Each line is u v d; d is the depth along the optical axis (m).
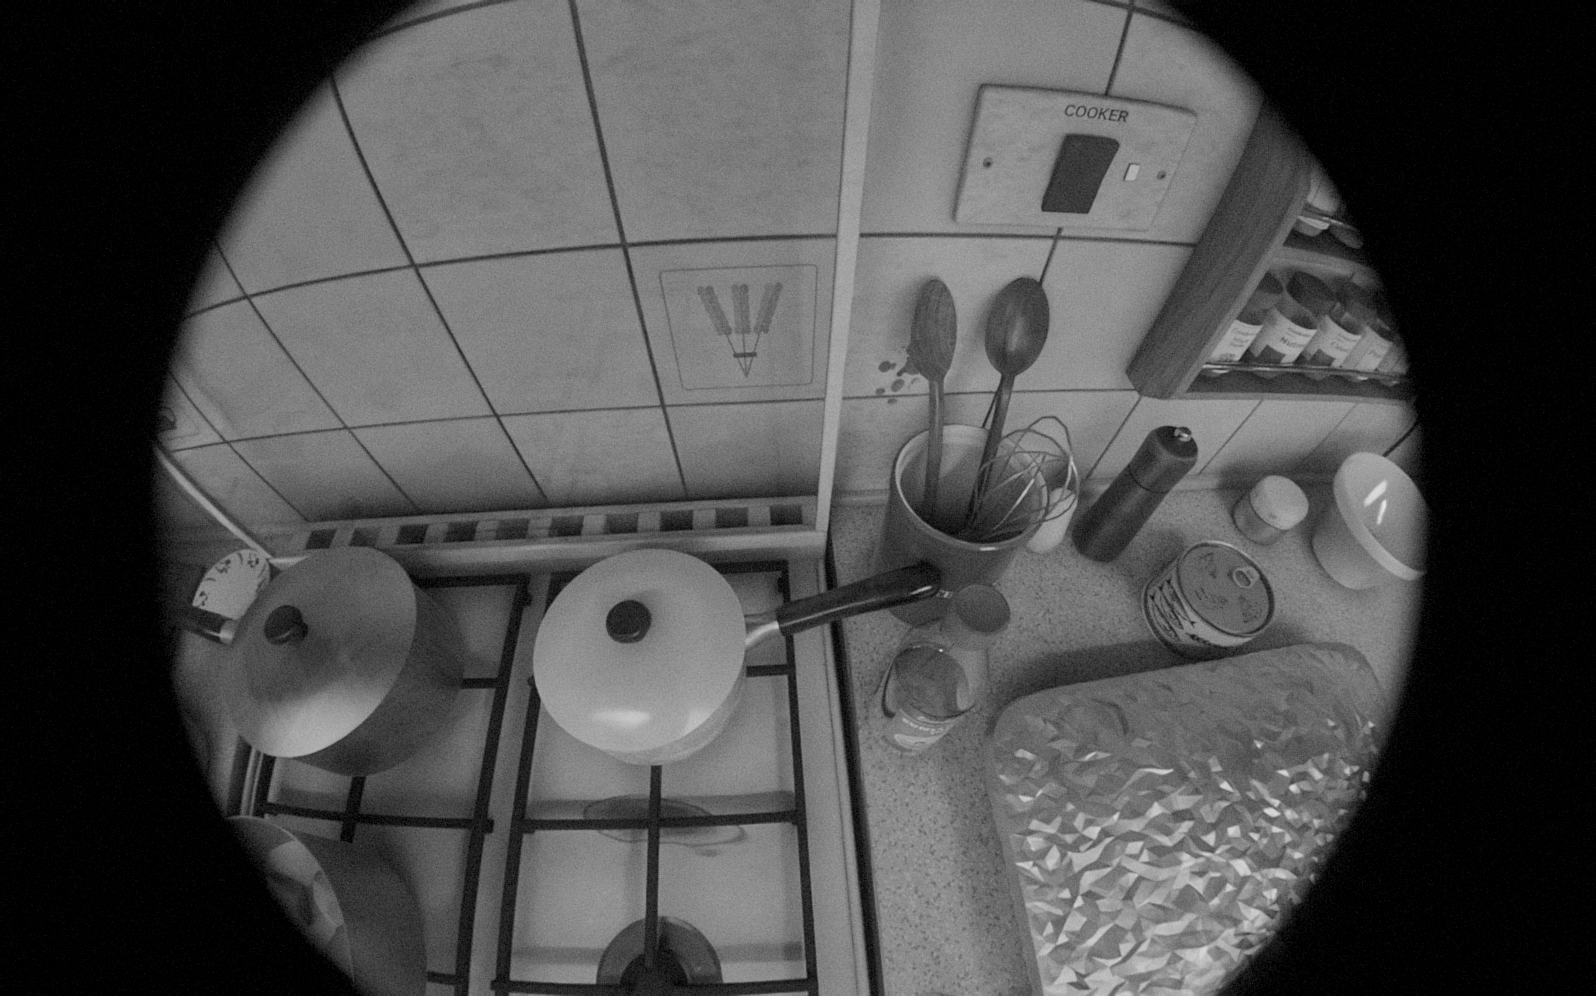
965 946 0.388
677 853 0.441
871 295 0.409
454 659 0.472
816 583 0.581
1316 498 0.625
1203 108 0.293
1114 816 0.350
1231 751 0.353
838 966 0.395
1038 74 0.285
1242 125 0.299
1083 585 0.561
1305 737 0.353
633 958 0.393
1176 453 0.444
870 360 0.461
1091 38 0.266
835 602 0.431
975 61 0.280
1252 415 0.541
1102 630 0.533
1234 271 0.344
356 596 0.409
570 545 0.527
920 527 0.410
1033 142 0.309
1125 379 0.493
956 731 0.481
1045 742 0.407
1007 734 0.419
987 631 0.285
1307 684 0.397
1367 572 0.503
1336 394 0.433
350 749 0.383
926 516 0.480
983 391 0.499
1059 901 0.347
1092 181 0.324
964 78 0.288
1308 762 0.337
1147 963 0.299
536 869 0.431
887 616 0.542
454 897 0.415
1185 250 0.381
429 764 0.475
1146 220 0.351
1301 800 0.321
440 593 0.573
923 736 0.403
